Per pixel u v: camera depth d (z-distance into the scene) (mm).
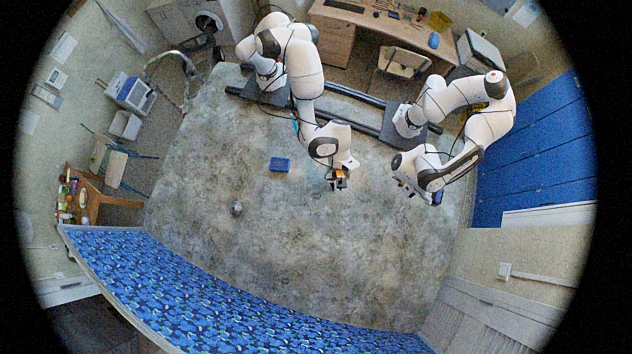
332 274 956
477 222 1487
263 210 1023
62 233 365
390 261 960
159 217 1019
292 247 986
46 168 859
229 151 1086
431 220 994
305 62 512
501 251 649
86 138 1375
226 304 729
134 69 1758
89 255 427
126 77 1554
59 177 1007
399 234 986
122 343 1082
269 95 1098
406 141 1035
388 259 963
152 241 944
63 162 1089
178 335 397
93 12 742
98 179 1608
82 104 1168
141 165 1856
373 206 1018
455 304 814
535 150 854
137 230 941
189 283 749
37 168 742
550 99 650
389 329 878
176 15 1540
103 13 848
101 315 1211
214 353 399
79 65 921
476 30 1161
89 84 1163
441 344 728
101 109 1484
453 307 817
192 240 995
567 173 517
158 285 592
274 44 507
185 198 1040
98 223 1689
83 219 934
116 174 1369
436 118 686
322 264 967
